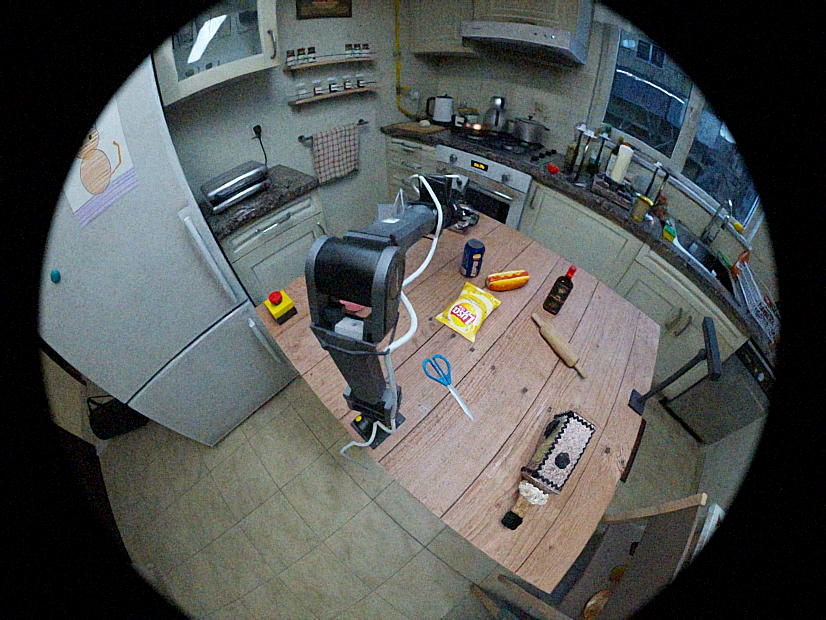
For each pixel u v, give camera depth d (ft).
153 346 2.002
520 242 3.135
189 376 2.589
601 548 1.602
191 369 2.576
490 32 2.440
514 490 1.491
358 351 0.835
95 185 0.812
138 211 1.300
